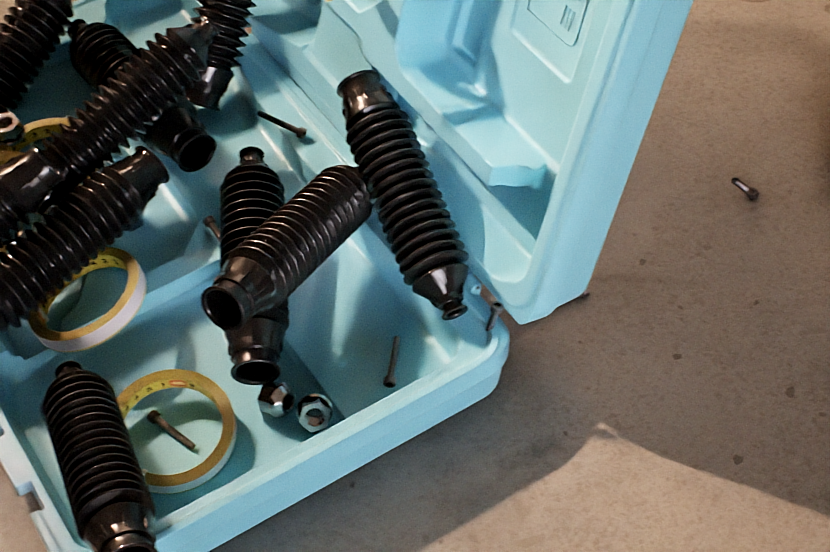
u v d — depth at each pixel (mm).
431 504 925
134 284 967
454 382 921
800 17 1224
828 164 1110
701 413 964
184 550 879
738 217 1077
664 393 975
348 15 1013
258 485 871
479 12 959
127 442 868
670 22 801
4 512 933
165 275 1011
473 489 931
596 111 818
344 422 902
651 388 978
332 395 953
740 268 1045
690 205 1087
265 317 946
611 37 789
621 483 930
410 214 946
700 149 1125
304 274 931
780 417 959
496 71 950
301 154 1058
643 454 944
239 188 1003
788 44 1202
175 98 1025
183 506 912
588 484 931
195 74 1028
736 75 1179
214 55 1087
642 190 1099
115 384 977
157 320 1011
